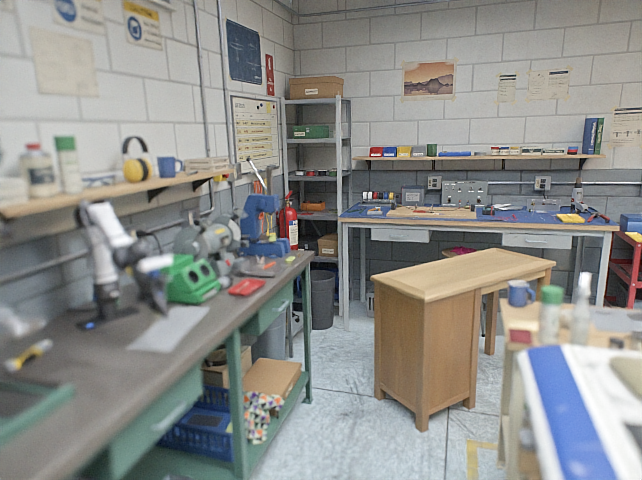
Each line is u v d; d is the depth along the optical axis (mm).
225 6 2797
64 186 1589
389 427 2453
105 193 1653
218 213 2817
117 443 1172
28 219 1598
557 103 3438
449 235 3888
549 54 3381
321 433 2418
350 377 2948
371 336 3517
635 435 1071
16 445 1014
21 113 1560
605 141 3406
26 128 1579
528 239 3080
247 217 2460
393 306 2456
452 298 2339
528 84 3461
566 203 3573
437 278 2488
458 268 2654
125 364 1344
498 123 3581
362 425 2474
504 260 2788
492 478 2094
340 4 3719
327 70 3869
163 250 2318
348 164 3999
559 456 1062
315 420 2526
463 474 2119
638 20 3192
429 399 2395
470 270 2612
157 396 1304
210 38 2649
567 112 3431
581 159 3465
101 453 1159
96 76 1854
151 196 2183
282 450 2300
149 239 2207
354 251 4169
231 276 1992
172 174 2098
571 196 3553
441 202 3688
